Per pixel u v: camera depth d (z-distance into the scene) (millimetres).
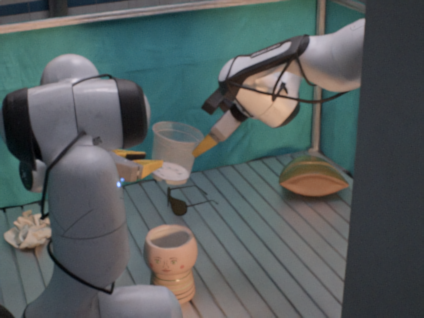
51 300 965
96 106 927
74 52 2009
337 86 1212
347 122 2253
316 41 1221
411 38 610
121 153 1585
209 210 2086
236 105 1537
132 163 1495
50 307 965
